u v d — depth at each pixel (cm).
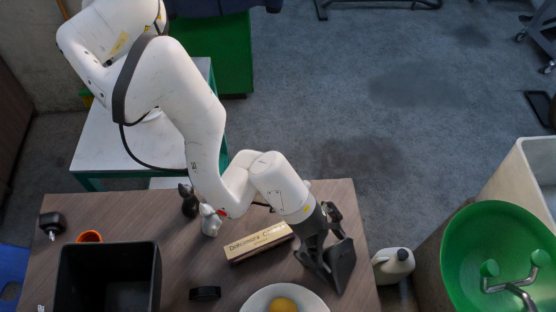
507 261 64.6
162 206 84.0
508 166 82.6
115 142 93.7
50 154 182.1
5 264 101.6
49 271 74.0
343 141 187.3
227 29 163.8
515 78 217.8
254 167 59.7
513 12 265.8
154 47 48.1
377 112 199.3
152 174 91.4
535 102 203.8
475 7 265.6
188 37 166.1
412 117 197.1
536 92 206.8
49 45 159.1
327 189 86.7
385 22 249.2
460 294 60.1
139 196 85.6
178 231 80.4
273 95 207.3
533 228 62.3
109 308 69.6
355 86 211.5
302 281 73.9
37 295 70.5
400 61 224.7
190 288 73.0
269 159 58.9
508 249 64.9
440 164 178.7
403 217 161.6
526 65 226.3
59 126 193.3
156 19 69.4
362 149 184.1
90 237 76.2
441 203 165.7
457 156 181.6
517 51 234.9
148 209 83.6
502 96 207.6
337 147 184.8
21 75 172.1
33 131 191.3
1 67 159.3
